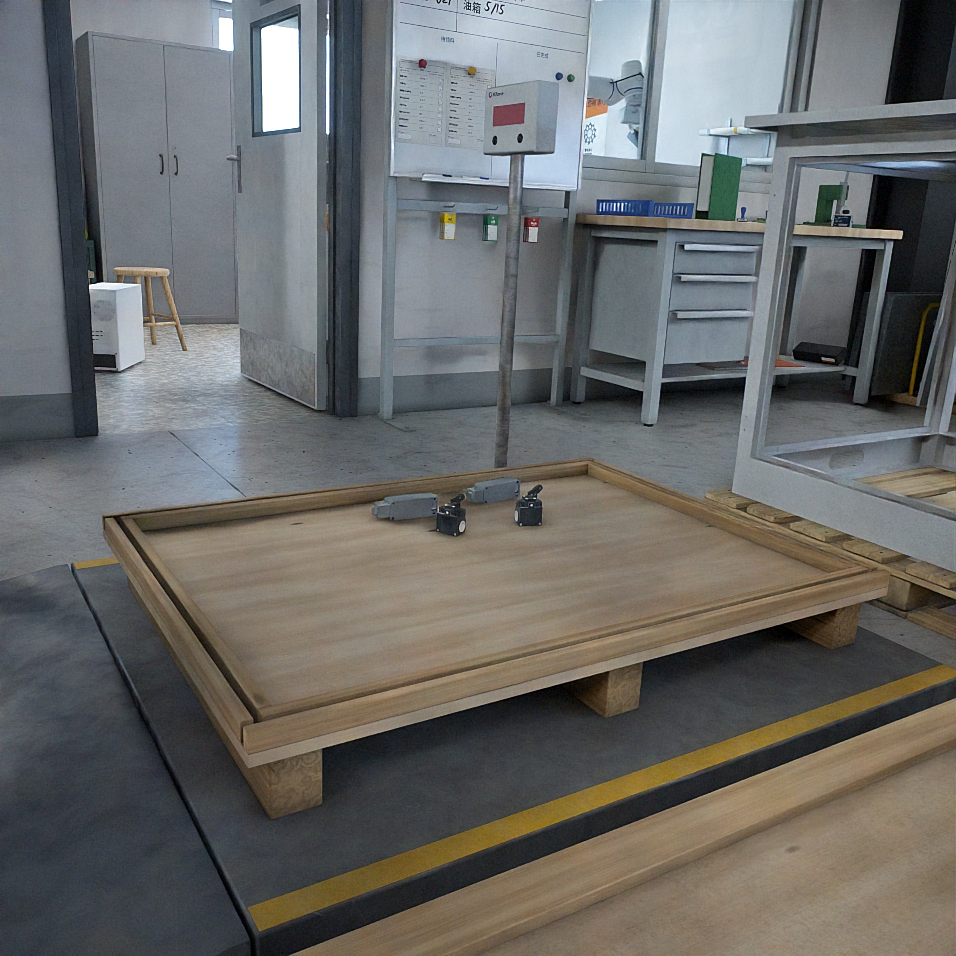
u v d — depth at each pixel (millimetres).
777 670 1628
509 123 2402
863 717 1501
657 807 1279
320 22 3472
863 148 2105
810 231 4071
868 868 1048
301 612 1485
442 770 1286
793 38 4639
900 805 1167
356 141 3517
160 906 1025
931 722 1335
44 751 1318
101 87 5790
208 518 1877
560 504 2118
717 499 2508
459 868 1109
